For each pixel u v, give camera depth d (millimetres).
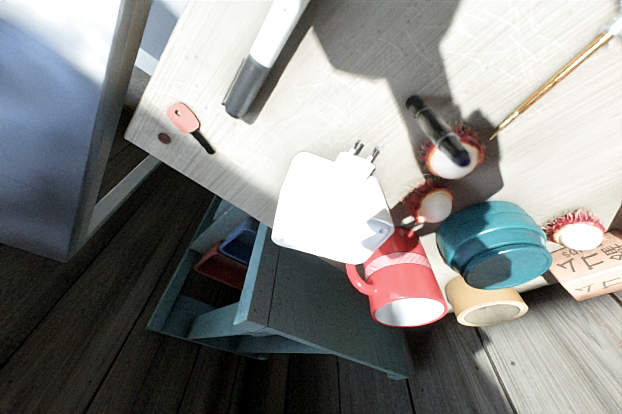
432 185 237
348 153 206
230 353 798
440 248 295
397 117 203
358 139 195
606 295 344
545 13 154
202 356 738
